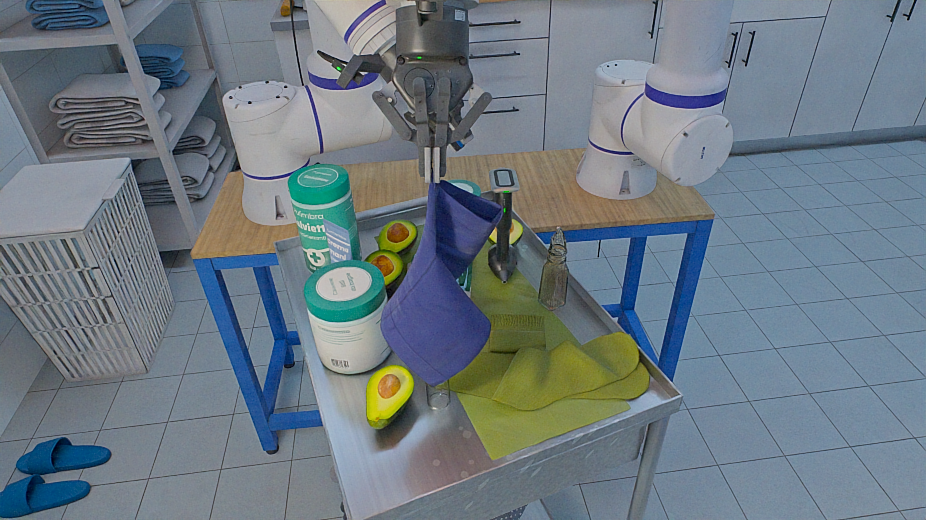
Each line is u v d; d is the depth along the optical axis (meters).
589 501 1.618
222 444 1.800
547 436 0.772
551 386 0.834
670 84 1.156
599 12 2.620
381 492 0.717
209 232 1.399
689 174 1.239
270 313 1.893
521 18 2.591
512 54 2.636
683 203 1.442
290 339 1.967
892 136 3.278
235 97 1.309
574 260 2.487
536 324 0.939
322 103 1.337
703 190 2.911
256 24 3.006
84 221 1.673
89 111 2.203
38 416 1.906
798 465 1.688
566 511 1.597
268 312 1.890
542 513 1.449
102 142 2.237
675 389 0.804
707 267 2.424
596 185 1.471
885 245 2.510
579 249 2.548
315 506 1.629
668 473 1.680
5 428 1.871
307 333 0.942
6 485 1.709
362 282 0.840
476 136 2.887
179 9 2.920
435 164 0.635
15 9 2.135
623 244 2.569
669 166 1.210
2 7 2.064
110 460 1.766
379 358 0.873
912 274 2.352
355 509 0.700
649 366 0.849
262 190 1.384
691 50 1.119
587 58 2.734
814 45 2.843
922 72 3.003
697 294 2.292
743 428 1.794
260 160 1.338
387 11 0.850
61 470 1.736
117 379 2.024
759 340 2.086
